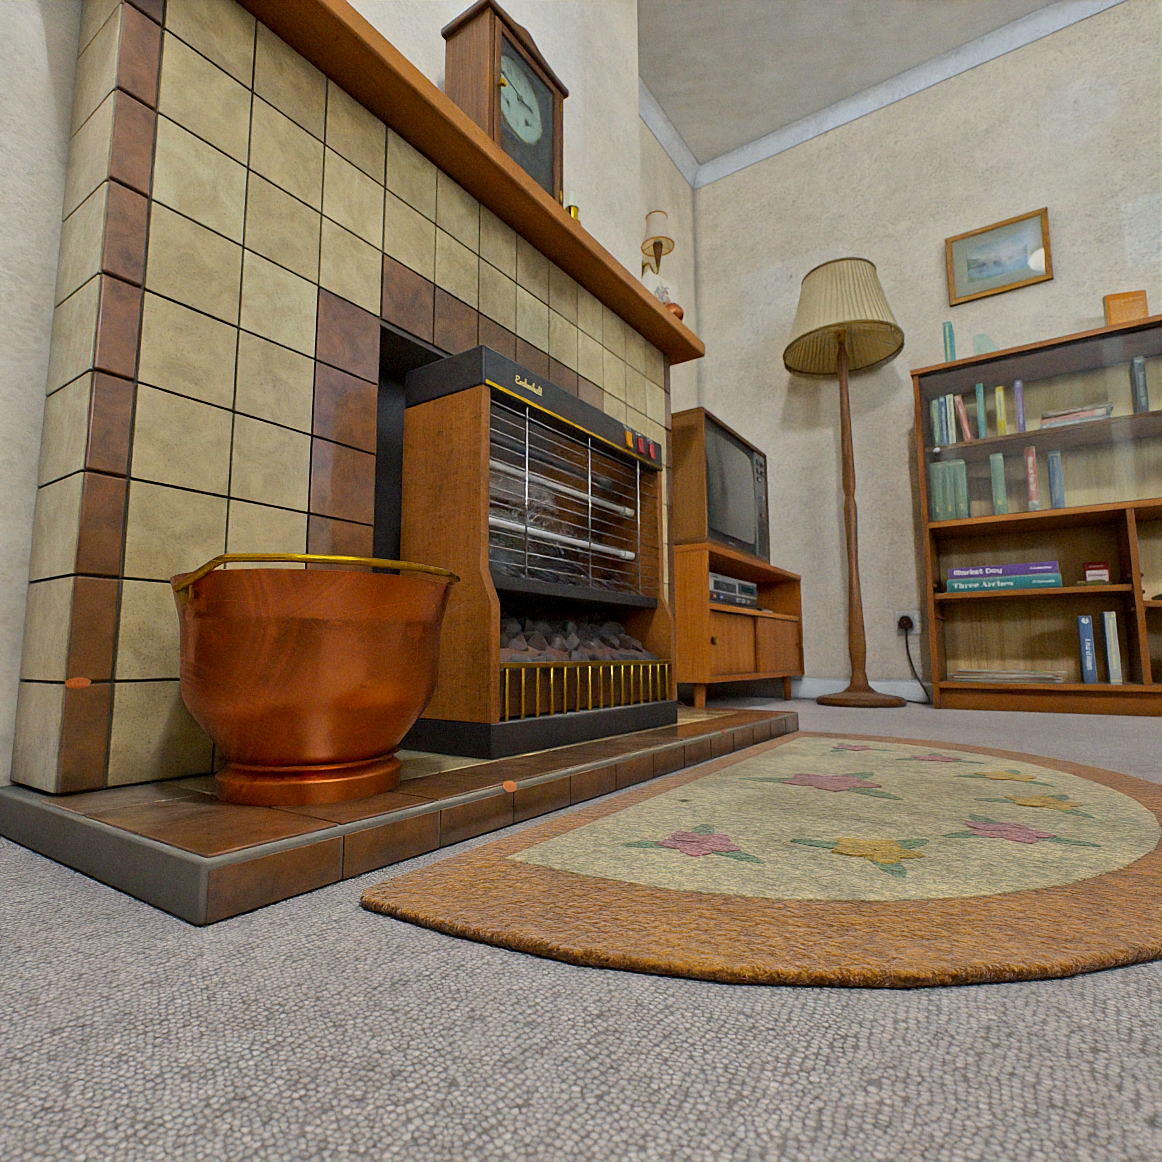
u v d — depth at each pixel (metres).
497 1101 0.260
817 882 0.480
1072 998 0.336
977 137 2.501
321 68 0.920
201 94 0.775
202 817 0.539
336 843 0.511
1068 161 2.327
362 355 0.944
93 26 0.760
